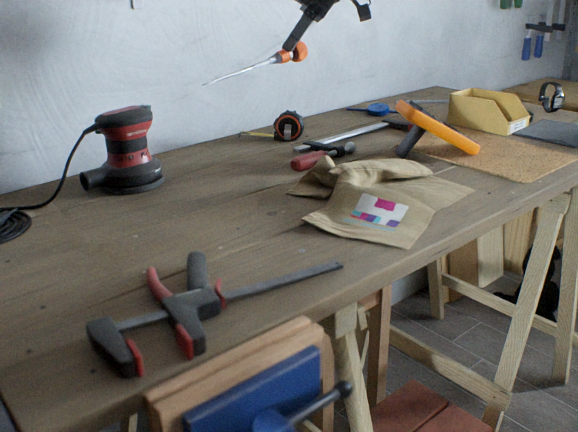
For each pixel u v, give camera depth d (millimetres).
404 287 2178
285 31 1461
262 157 1249
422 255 842
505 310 1802
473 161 1168
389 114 1542
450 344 1933
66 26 1124
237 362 624
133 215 992
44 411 562
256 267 811
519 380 1753
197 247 874
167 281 785
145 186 1085
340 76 1627
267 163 1212
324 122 1489
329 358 1427
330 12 1533
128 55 1226
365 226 912
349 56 1624
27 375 613
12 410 564
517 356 1403
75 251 880
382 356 1599
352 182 989
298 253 844
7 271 827
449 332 1994
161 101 1308
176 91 1323
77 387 594
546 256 1327
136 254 860
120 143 1059
